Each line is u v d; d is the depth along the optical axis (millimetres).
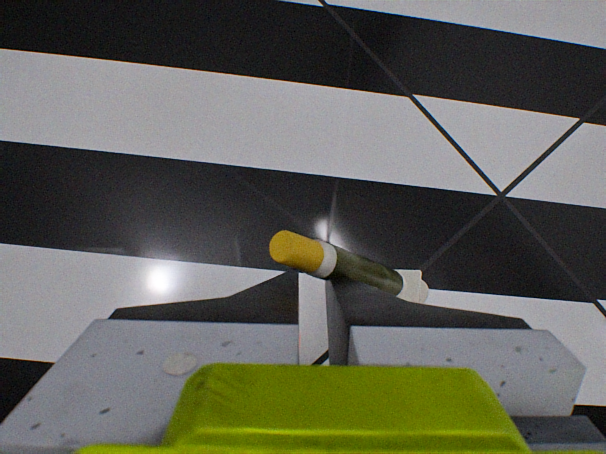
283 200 226
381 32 255
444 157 241
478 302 225
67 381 55
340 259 118
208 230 219
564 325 227
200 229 219
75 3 240
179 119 231
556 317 227
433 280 225
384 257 225
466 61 257
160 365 60
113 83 231
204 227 219
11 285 204
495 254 232
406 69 251
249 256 218
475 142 245
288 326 71
